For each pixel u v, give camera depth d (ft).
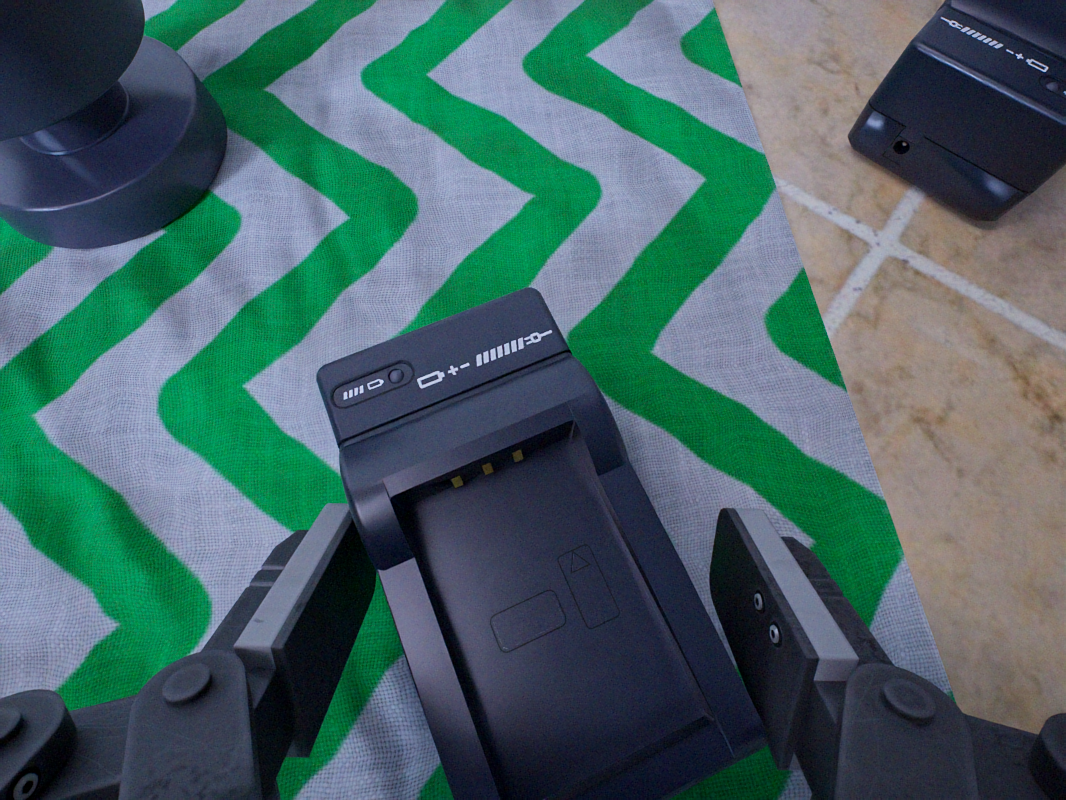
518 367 0.342
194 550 0.423
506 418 0.316
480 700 0.298
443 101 0.583
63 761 0.204
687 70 0.596
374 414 0.332
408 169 0.552
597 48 0.609
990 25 0.451
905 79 0.468
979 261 0.512
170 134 0.500
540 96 0.585
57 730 0.202
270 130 0.571
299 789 0.368
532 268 0.510
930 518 0.430
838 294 0.501
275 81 0.595
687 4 0.633
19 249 0.522
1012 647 0.398
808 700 0.242
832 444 0.449
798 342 0.481
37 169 0.487
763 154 0.555
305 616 0.263
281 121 0.575
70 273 0.512
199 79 0.597
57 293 0.505
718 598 0.349
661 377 0.471
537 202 0.536
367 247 0.520
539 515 0.332
